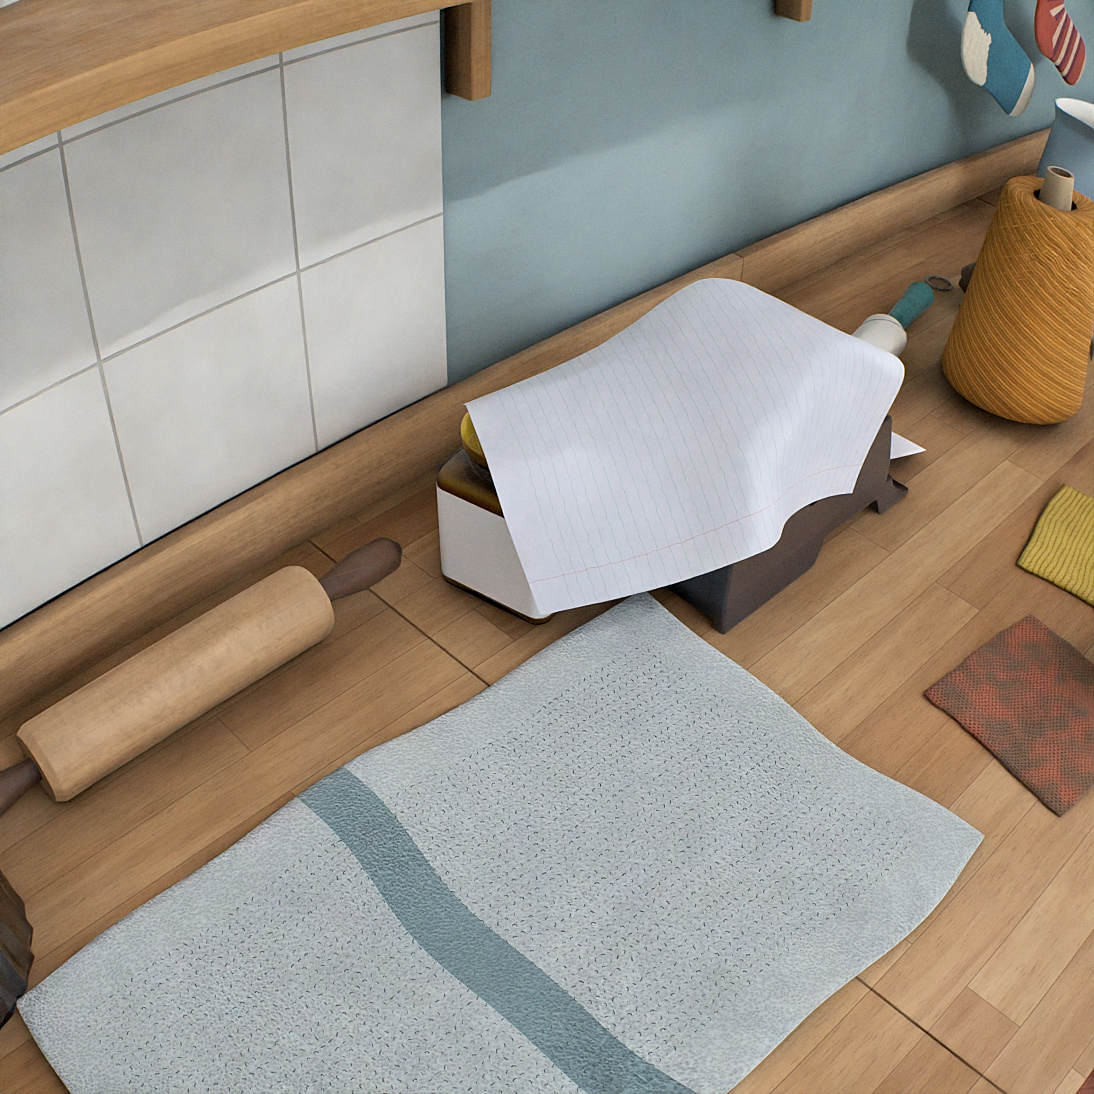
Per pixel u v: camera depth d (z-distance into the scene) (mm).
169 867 705
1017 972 660
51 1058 608
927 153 1284
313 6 449
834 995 653
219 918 677
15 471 696
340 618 849
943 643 842
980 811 741
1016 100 1218
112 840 716
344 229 776
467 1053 625
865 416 805
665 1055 625
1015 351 965
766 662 826
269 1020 635
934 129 1265
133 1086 601
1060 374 970
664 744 771
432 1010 642
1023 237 906
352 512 922
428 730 775
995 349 976
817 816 734
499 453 762
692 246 1076
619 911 687
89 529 765
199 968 655
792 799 742
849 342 772
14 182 582
